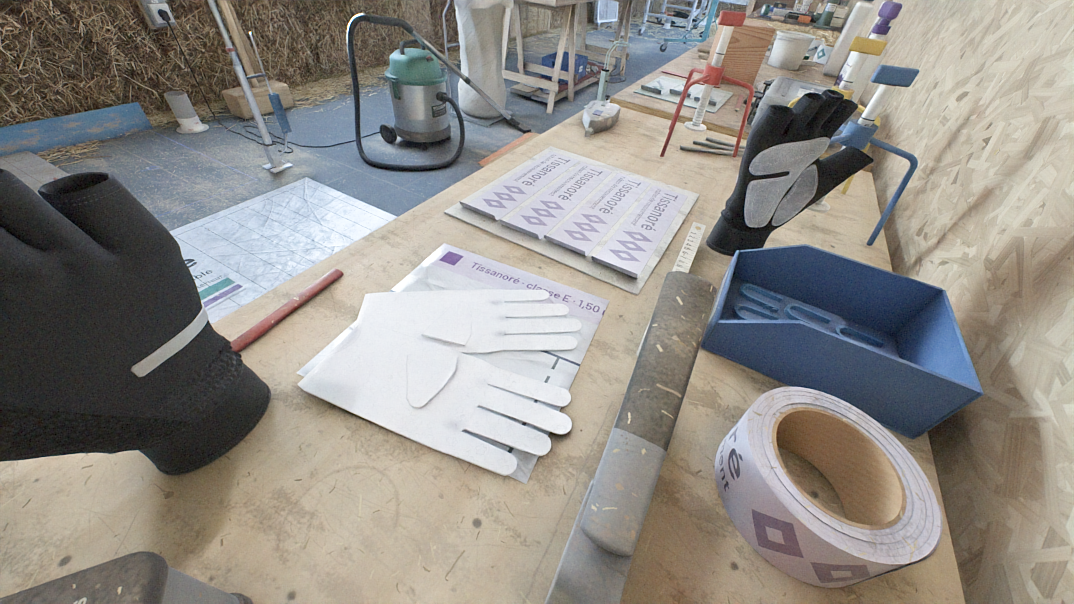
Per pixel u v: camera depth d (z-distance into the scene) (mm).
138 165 2041
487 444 301
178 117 2322
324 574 238
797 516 231
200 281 1481
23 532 240
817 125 420
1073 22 449
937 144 639
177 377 240
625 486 173
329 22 3096
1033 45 503
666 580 252
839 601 253
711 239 535
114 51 2187
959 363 328
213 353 260
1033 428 294
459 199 573
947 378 303
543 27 5602
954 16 814
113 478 265
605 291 453
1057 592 239
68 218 191
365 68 3490
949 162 577
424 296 416
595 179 655
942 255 495
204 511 256
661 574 254
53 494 256
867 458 278
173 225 1711
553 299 435
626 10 3782
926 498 248
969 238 459
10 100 1949
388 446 298
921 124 736
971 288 420
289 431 299
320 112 2791
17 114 1970
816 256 428
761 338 361
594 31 6297
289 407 313
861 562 222
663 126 892
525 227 529
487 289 433
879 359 319
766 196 471
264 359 344
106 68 2165
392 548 251
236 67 1822
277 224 1783
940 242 511
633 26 7054
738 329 367
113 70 2180
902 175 719
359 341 361
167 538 244
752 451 259
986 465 317
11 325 172
